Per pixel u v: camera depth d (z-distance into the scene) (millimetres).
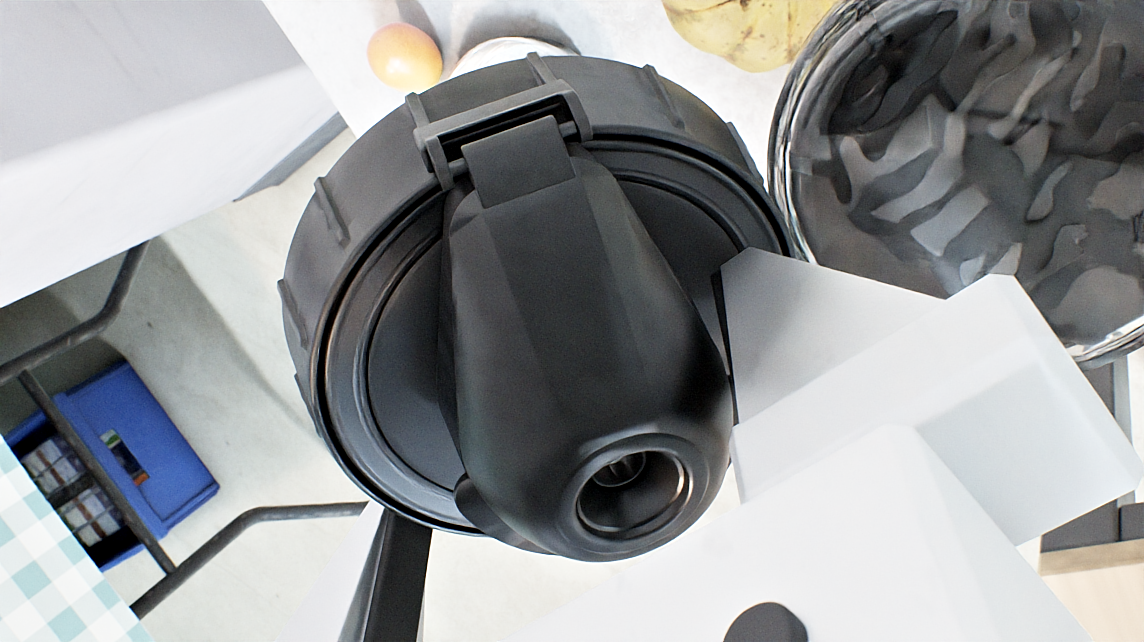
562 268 109
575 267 109
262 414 1869
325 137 1519
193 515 2077
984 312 87
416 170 118
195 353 1880
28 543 1166
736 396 107
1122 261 218
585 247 109
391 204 117
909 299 99
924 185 229
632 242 113
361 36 464
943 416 85
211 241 1749
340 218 123
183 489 1941
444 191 117
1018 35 209
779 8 311
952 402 84
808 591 71
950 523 69
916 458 74
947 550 67
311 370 126
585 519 118
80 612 1175
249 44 1054
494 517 128
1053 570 429
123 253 1854
